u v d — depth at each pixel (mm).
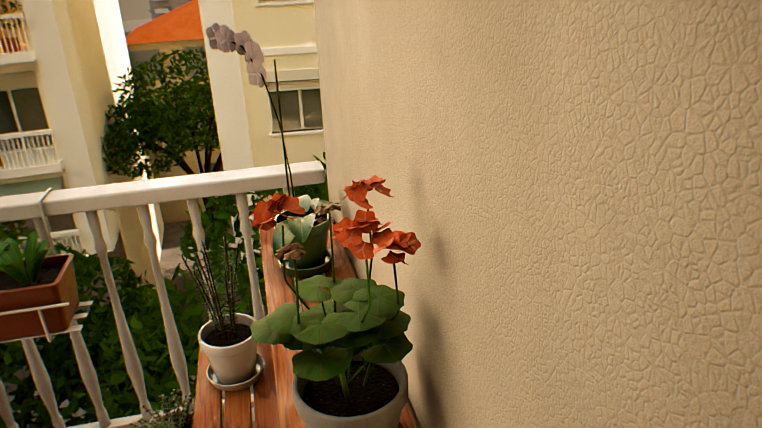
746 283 217
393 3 663
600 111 297
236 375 1313
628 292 293
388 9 689
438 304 644
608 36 281
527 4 357
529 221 395
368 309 598
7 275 1401
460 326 576
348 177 1173
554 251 365
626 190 284
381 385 724
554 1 325
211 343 1309
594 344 332
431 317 681
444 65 522
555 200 356
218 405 1277
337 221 1446
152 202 1483
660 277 267
